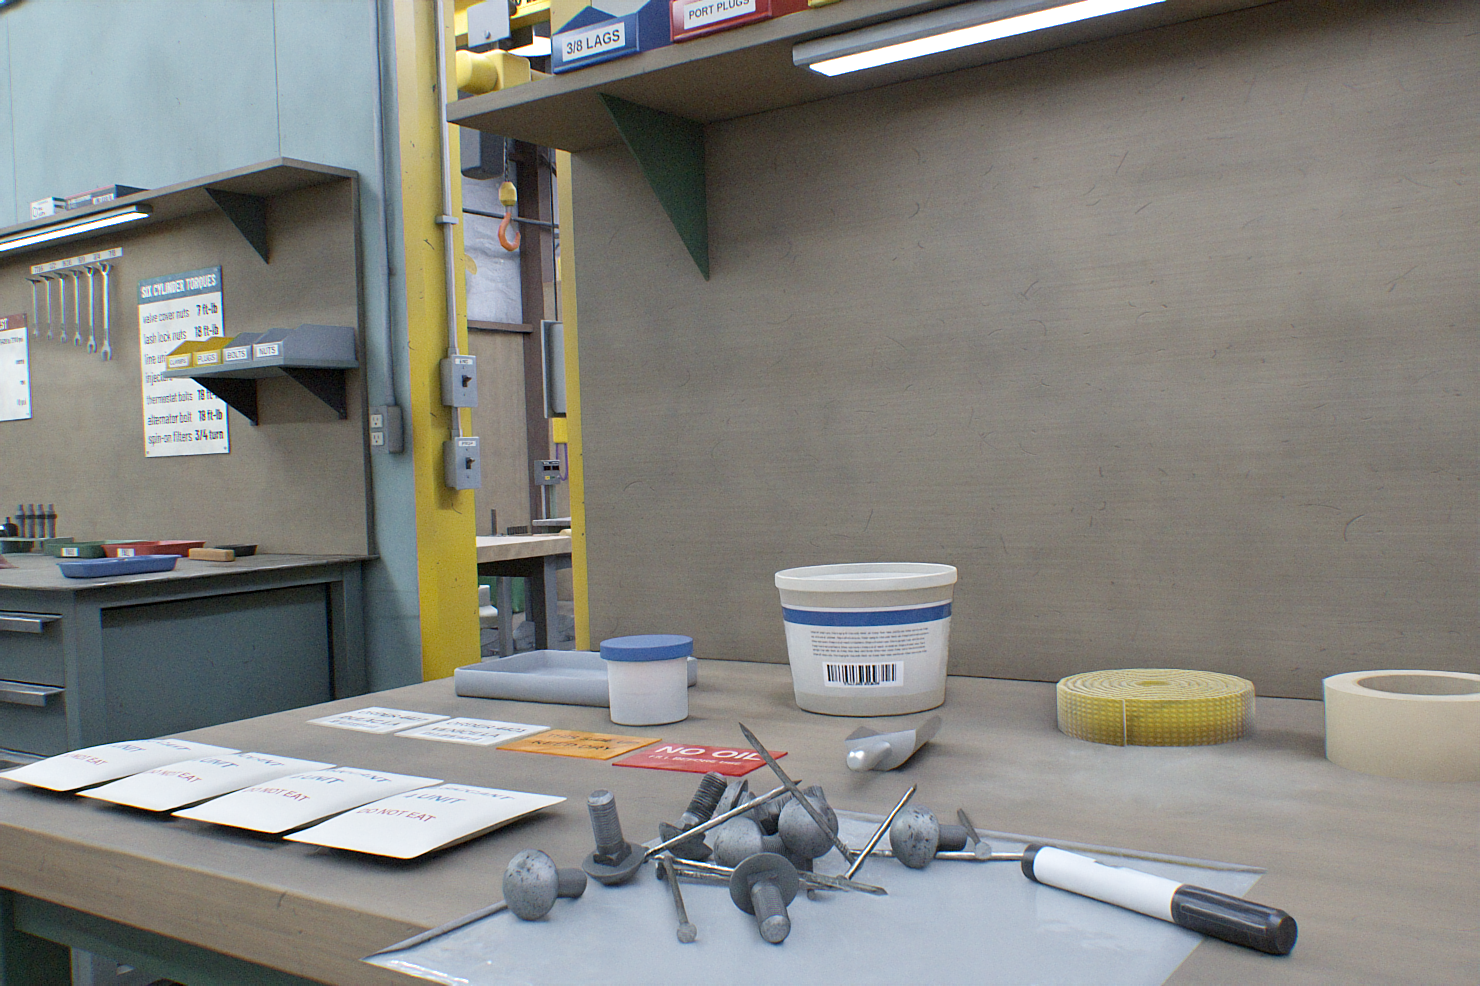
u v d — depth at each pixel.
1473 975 0.512
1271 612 1.073
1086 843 0.701
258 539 3.259
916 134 1.236
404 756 0.977
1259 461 1.074
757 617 1.358
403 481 2.986
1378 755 0.817
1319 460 1.048
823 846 0.673
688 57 1.156
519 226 11.082
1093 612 1.157
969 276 1.211
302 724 1.117
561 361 1.556
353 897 0.657
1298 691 1.064
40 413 3.811
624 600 1.457
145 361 3.498
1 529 3.762
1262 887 0.622
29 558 3.442
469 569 3.015
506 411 10.932
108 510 3.631
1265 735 0.940
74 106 3.689
